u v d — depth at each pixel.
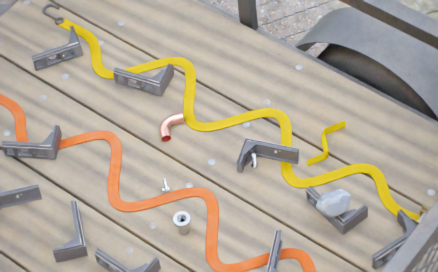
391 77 2.977
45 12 3.184
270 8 3.679
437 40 2.670
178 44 3.088
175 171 2.857
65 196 2.842
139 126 2.944
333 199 2.661
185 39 3.096
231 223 2.759
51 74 3.066
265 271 2.678
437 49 2.691
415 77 2.909
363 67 3.012
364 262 2.669
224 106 2.958
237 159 2.807
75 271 2.719
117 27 3.140
